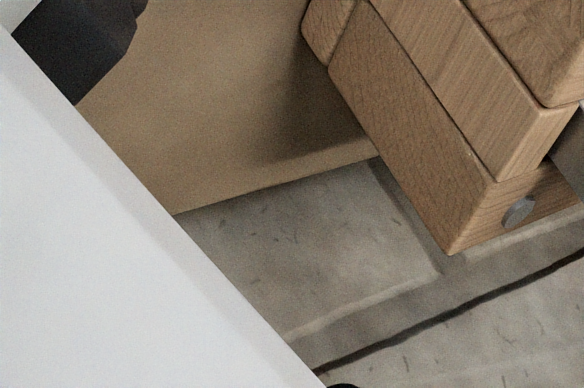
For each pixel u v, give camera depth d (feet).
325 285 0.853
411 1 0.594
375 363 0.822
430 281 0.903
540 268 0.970
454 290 0.907
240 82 0.709
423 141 0.609
